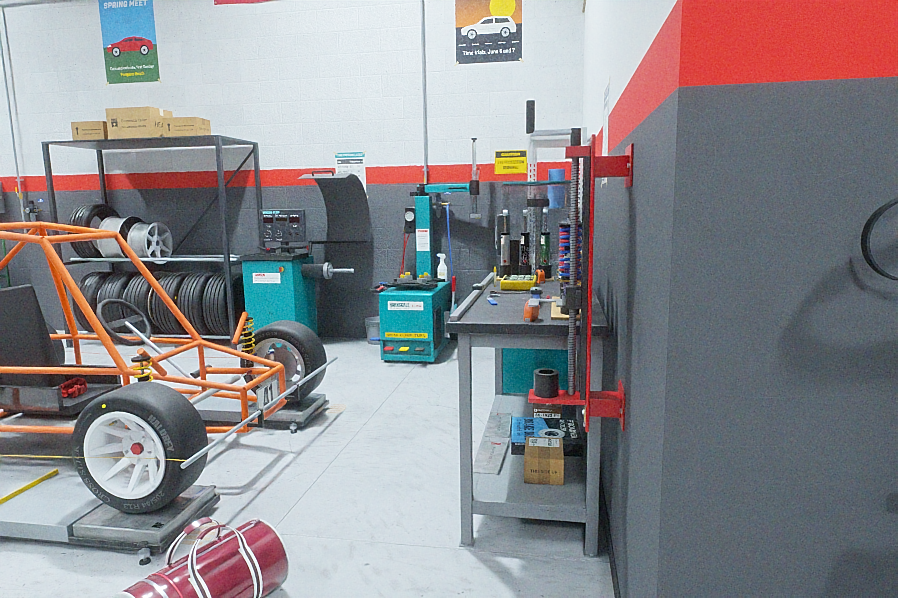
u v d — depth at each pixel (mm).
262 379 2969
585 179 1738
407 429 3523
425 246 5481
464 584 2082
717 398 1133
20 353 3197
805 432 1115
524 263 3264
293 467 3035
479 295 2772
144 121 5425
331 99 5628
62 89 6089
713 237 1088
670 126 1128
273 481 2884
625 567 1743
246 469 3020
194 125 5401
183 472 2318
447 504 2638
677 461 1165
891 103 1005
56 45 6022
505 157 5436
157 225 5745
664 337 1163
